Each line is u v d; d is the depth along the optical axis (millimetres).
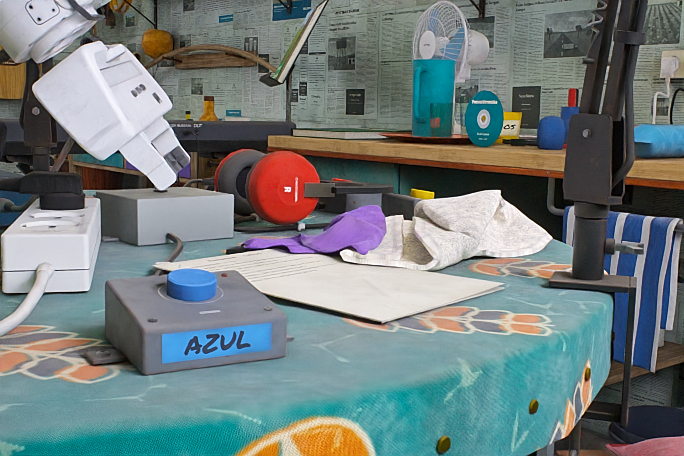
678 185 1418
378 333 498
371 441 400
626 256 1499
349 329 505
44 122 1226
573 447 665
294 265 671
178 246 744
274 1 3446
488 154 1727
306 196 866
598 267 638
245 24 3615
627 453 1080
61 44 719
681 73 2106
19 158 2346
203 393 387
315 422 383
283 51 3422
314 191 869
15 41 670
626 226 1494
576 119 641
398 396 408
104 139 628
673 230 1440
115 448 344
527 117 2521
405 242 751
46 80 628
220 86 3800
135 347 416
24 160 2318
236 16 3664
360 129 2314
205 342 421
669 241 1429
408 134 2210
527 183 2308
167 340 412
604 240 639
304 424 380
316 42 3259
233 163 951
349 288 598
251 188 860
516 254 771
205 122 2537
